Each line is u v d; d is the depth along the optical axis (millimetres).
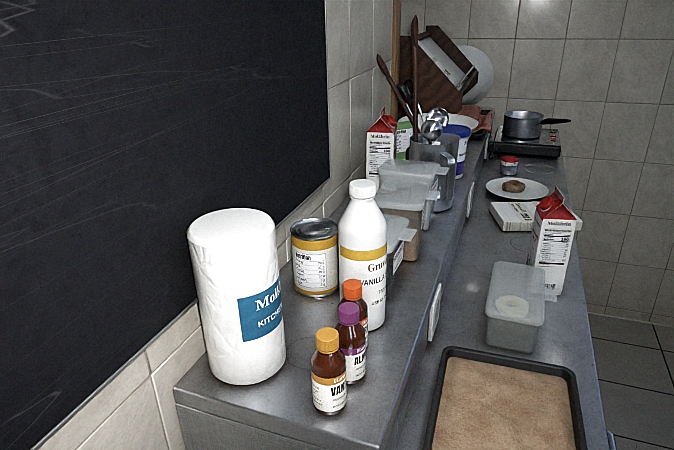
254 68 736
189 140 612
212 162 665
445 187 1160
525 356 901
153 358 636
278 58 804
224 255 577
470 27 2145
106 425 571
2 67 381
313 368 595
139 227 548
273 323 653
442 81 1609
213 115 653
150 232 566
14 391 428
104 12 465
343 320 631
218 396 655
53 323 457
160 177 570
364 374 675
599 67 2037
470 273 1171
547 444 713
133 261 546
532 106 2191
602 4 1944
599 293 2442
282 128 851
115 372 542
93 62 461
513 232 1363
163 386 664
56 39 422
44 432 463
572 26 2010
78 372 493
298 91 892
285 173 886
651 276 2318
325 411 614
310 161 988
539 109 2186
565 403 780
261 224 616
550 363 882
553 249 1028
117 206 513
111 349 532
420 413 785
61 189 446
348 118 1243
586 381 839
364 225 693
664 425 1849
